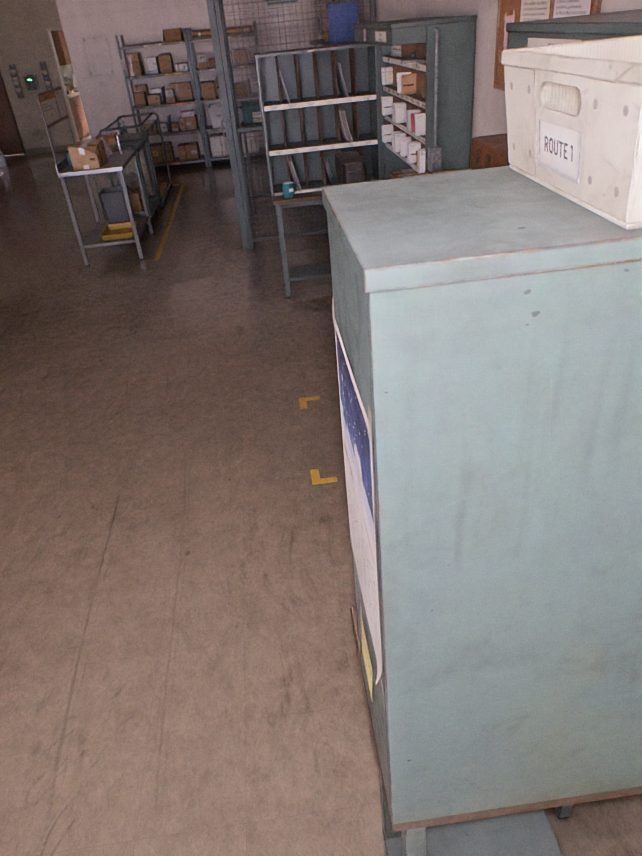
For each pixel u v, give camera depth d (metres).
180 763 1.893
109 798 1.824
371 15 5.224
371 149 4.706
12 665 2.248
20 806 1.827
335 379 3.807
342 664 2.133
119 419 3.631
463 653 0.767
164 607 2.413
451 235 0.548
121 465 3.239
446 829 1.532
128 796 1.825
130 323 4.832
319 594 2.400
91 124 10.016
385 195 0.687
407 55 3.802
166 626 2.335
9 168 11.617
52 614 2.433
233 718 2.001
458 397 0.569
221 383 3.890
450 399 0.570
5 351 4.591
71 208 5.852
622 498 0.656
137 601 2.451
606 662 0.806
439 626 0.735
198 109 9.603
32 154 12.870
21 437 3.558
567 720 0.868
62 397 3.917
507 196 0.640
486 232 0.547
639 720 0.887
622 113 0.487
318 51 4.094
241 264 5.791
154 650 2.249
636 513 0.670
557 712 0.855
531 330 0.541
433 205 0.635
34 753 1.961
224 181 8.966
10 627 2.396
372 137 4.503
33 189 9.706
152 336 4.587
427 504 0.633
